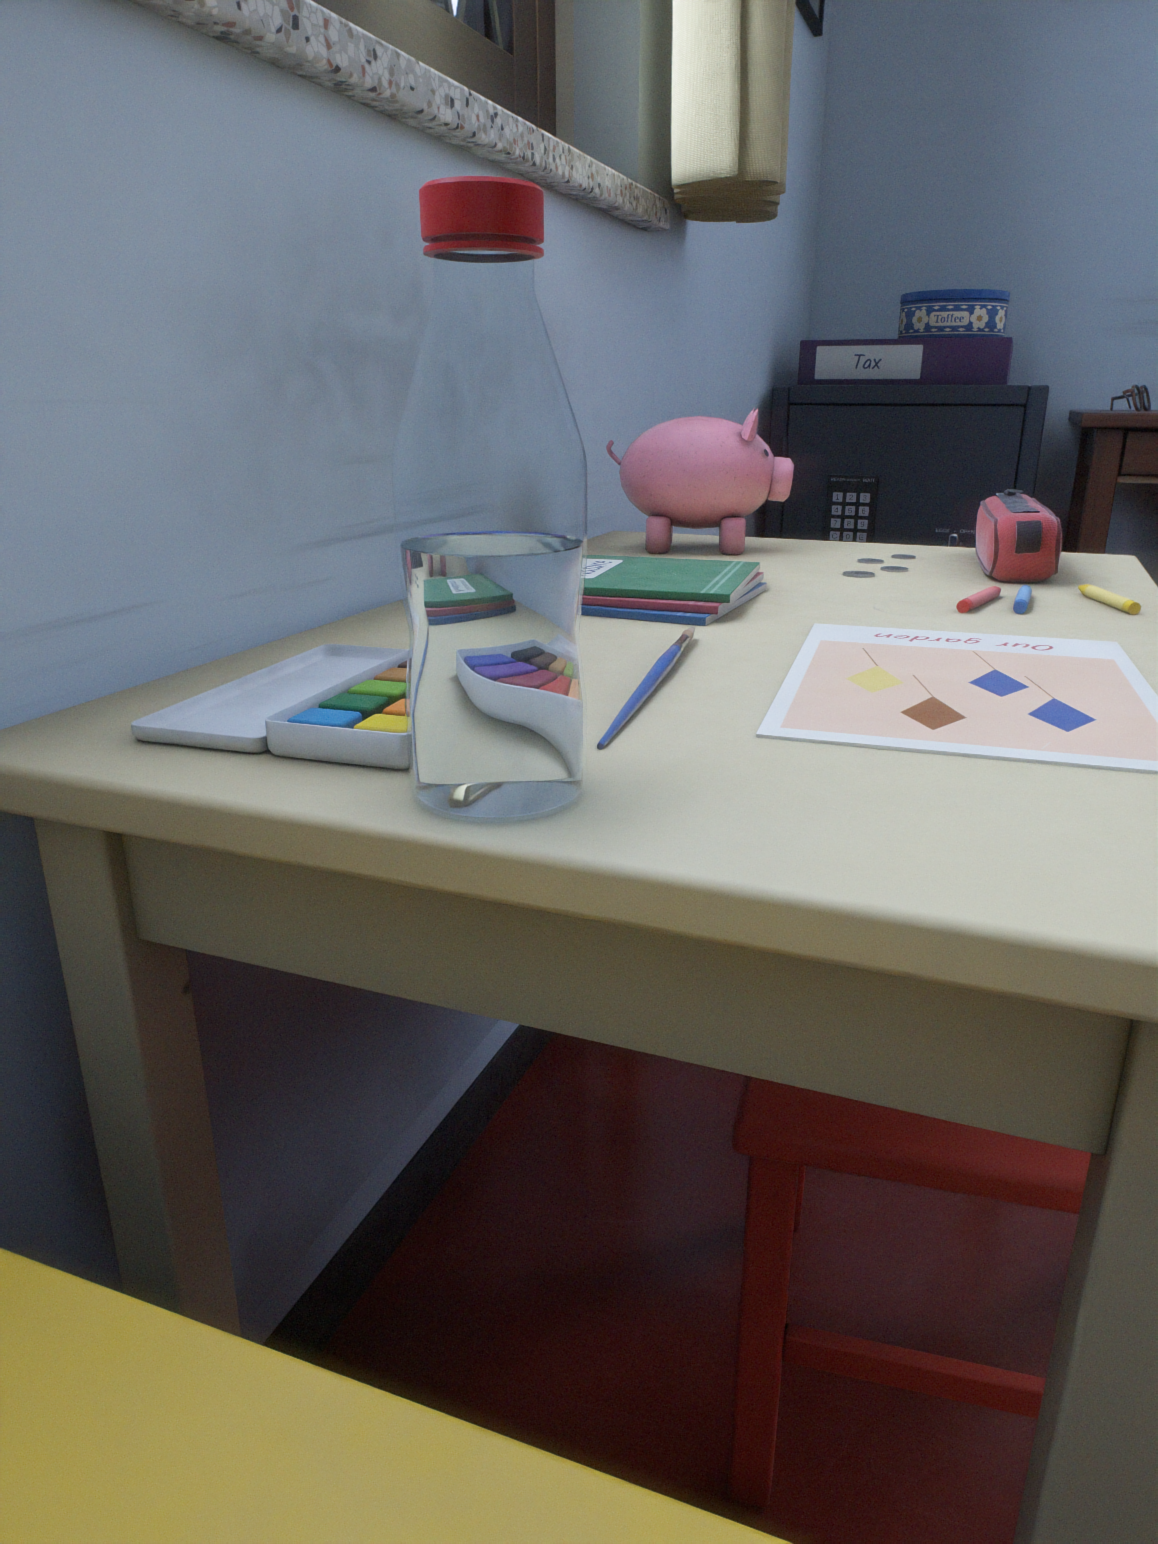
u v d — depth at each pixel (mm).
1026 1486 421
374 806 381
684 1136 1056
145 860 458
